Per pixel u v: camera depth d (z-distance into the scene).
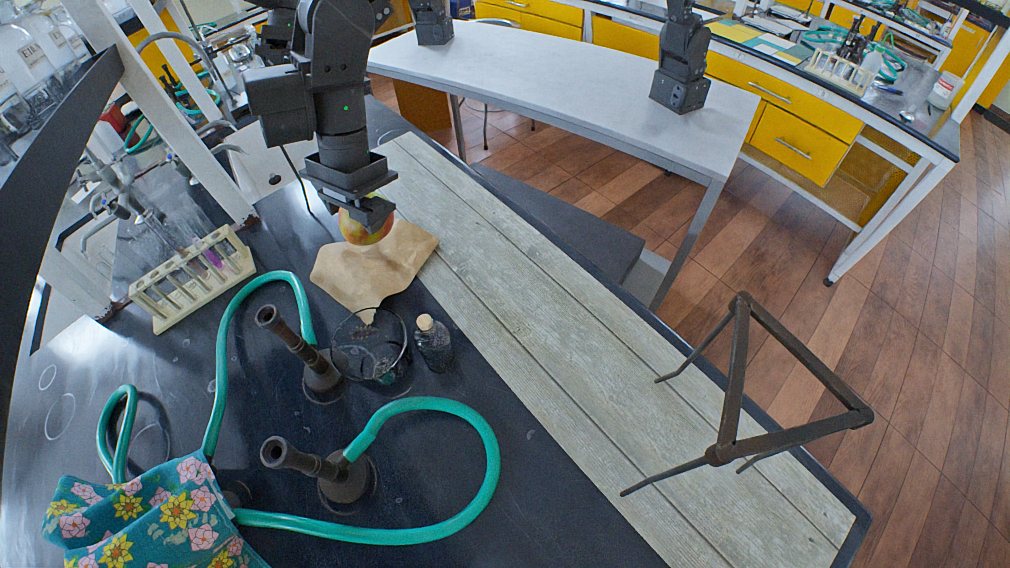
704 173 0.597
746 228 1.579
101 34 0.310
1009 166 1.830
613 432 0.373
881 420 0.974
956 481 0.775
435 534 0.308
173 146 0.459
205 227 0.647
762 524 0.293
